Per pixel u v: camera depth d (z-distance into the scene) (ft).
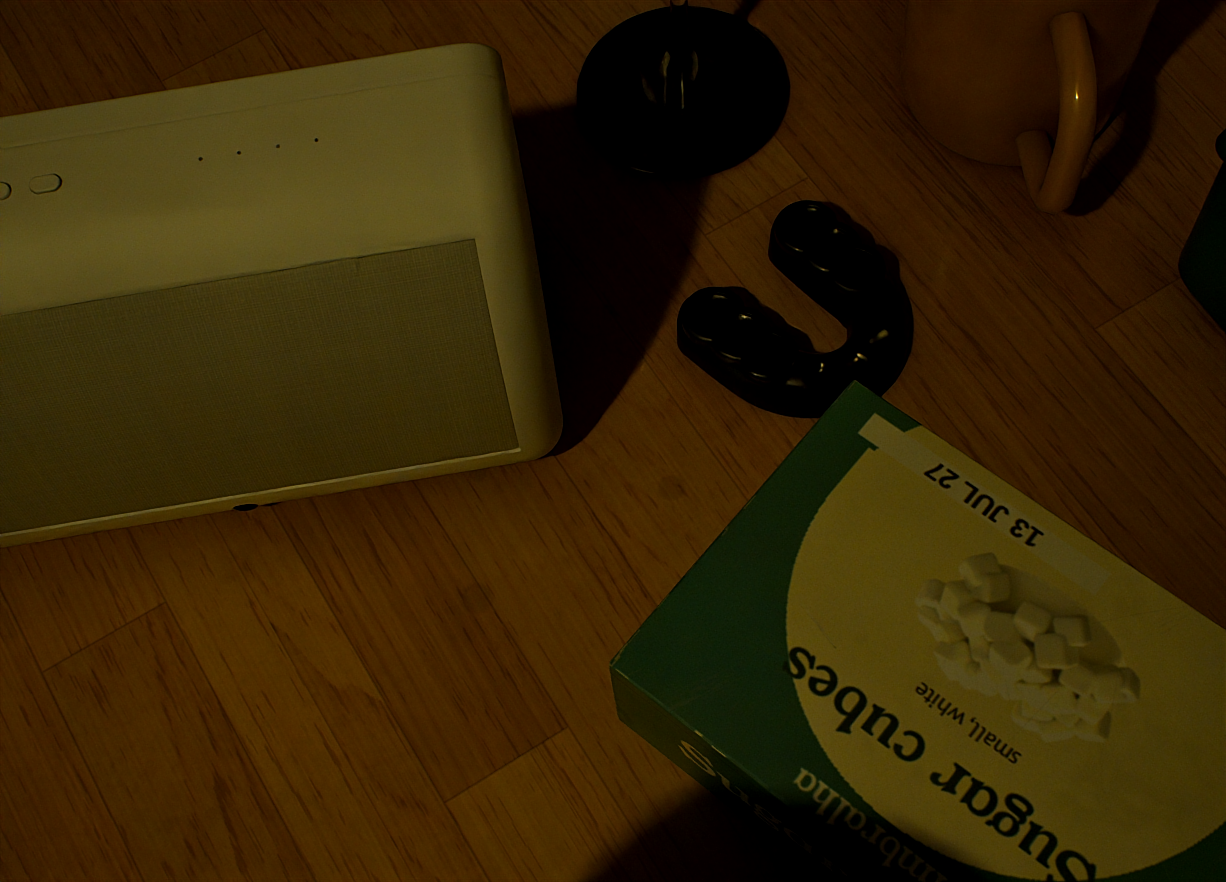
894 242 1.836
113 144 1.423
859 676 1.458
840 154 1.890
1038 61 1.680
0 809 1.624
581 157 1.909
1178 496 1.689
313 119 1.423
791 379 1.728
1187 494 1.689
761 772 1.427
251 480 1.630
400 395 1.540
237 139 1.421
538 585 1.689
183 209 1.412
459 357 1.510
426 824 1.592
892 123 1.903
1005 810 1.401
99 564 1.728
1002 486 1.527
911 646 1.467
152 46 2.015
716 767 1.489
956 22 1.684
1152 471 1.702
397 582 1.700
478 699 1.642
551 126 1.930
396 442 1.607
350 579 1.704
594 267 1.845
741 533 1.522
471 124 1.420
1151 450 1.712
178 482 1.611
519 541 1.711
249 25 2.020
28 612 1.710
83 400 1.488
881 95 1.921
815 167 1.884
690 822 1.578
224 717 1.650
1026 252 1.821
